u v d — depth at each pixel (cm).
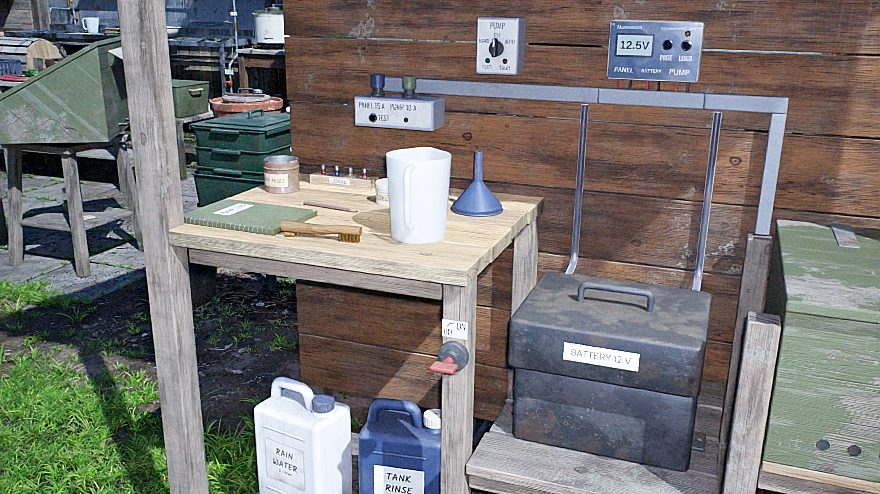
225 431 238.3
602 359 126.4
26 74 546.5
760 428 114.7
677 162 155.2
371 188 170.8
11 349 290.8
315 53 175.9
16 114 338.5
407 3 165.2
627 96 152.8
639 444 133.7
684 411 129.2
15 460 222.1
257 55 692.8
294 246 131.5
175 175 139.4
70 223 360.4
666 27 145.3
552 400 137.1
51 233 430.7
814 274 116.5
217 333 307.4
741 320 154.9
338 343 196.3
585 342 126.6
